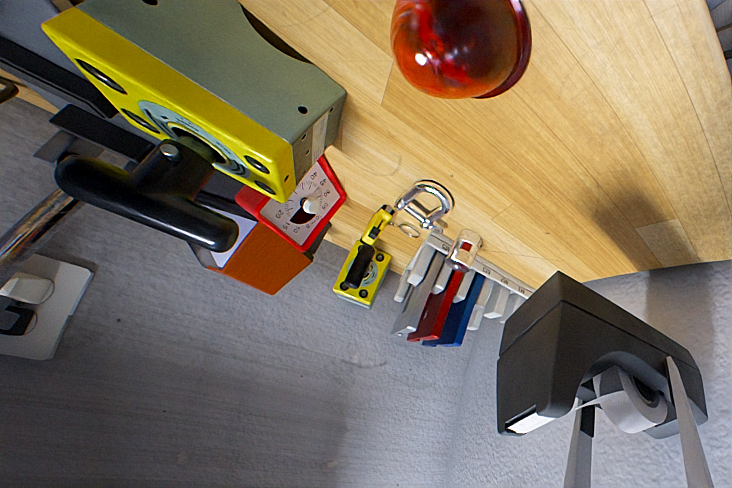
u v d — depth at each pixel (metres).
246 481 0.130
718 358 0.216
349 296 0.233
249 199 0.063
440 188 0.153
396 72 0.060
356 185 0.137
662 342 0.162
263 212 0.073
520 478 0.308
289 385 0.198
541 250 0.250
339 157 0.103
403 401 0.369
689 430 0.109
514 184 0.158
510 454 0.332
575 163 0.137
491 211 0.191
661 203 0.164
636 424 0.140
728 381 0.206
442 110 0.090
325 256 0.231
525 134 0.115
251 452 0.143
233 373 0.130
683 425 0.112
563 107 0.097
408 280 0.231
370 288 0.256
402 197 0.151
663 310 0.261
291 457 0.191
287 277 0.152
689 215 0.170
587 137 0.117
